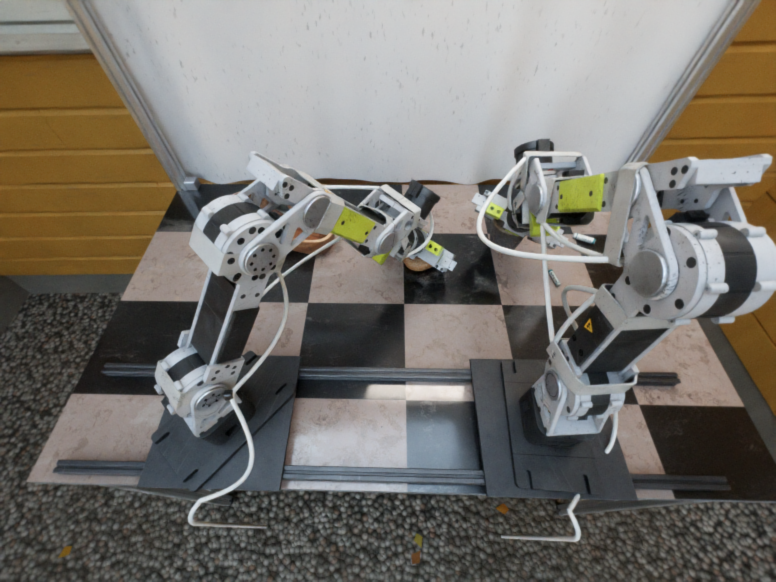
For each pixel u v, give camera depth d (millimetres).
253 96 814
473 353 701
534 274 808
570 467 552
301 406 648
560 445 559
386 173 976
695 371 673
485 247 856
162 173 1203
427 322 743
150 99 833
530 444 572
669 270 287
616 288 362
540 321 739
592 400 447
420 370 662
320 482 578
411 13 671
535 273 810
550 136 870
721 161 272
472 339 719
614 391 440
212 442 556
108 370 672
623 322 353
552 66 751
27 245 1499
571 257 374
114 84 756
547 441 545
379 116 844
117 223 1395
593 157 917
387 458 597
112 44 734
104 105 1011
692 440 605
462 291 785
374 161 946
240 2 668
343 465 592
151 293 796
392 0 660
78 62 923
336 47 734
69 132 1078
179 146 938
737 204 302
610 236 350
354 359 698
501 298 773
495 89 778
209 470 558
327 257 847
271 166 380
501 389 633
